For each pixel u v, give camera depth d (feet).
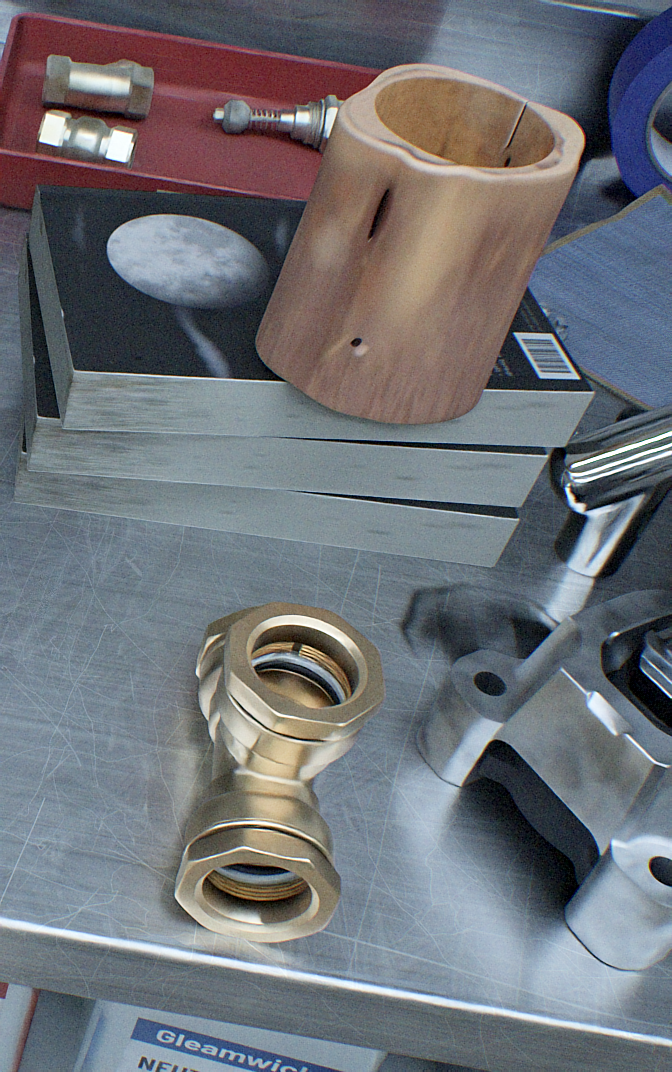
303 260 1.540
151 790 1.514
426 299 1.483
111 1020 2.319
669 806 1.373
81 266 1.756
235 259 1.812
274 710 1.288
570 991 1.397
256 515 1.806
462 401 1.590
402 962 1.398
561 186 1.414
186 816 1.495
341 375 1.562
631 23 2.610
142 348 1.645
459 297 1.475
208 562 1.784
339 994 1.380
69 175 2.273
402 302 1.489
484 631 1.750
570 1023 1.372
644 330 2.299
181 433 1.691
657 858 1.384
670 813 1.378
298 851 1.296
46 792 1.495
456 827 1.527
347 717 1.292
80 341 1.639
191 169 2.495
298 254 1.547
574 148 1.445
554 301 2.332
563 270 2.405
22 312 1.931
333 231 1.490
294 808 1.335
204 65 2.670
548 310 2.116
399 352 1.529
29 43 2.678
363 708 1.302
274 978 1.376
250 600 1.743
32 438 1.706
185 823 1.488
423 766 1.583
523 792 1.506
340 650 1.374
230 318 1.714
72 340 1.638
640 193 2.601
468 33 2.663
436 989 1.380
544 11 2.616
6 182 2.298
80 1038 2.536
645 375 2.204
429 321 1.496
